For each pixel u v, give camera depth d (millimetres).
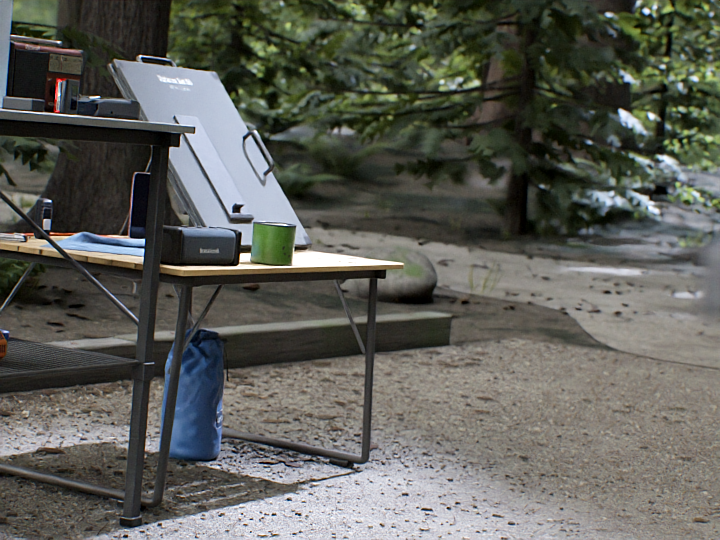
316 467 3894
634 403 5356
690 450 4578
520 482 3927
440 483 3829
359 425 4503
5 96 2855
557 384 5631
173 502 3413
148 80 3855
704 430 4942
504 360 6134
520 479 3956
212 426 3844
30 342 3283
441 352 6166
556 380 5727
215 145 3906
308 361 5646
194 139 3838
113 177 7709
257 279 3465
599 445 4528
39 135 2853
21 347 3193
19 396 4478
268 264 3501
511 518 3545
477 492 3777
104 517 3217
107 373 4835
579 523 3543
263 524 3295
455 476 3922
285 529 3270
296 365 5526
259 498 3520
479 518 3518
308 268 3561
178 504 3399
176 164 3737
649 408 5278
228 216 3764
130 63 3840
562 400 5282
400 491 3714
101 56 7741
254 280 3457
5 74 2970
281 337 5524
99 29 7737
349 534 3276
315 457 3992
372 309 3850
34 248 3410
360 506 3530
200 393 3819
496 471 4039
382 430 4449
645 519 3653
